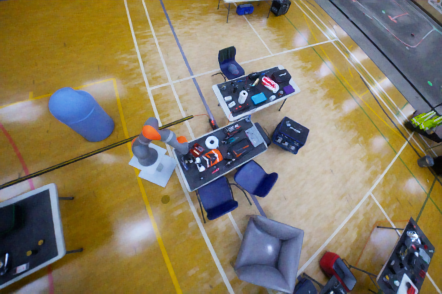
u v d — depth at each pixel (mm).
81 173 2285
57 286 1614
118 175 2444
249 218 2451
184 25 4604
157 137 1668
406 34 9758
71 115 1928
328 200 3260
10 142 2141
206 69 4065
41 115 2467
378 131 4694
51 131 2410
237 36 4995
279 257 2116
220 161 2405
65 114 1884
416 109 5880
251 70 4471
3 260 1215
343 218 3140
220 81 4010
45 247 1364
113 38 3697
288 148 3385
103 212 2143
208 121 3418
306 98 4530
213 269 2199
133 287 1838
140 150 1783
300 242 2137
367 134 4508
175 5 4931
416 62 8067
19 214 1378
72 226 1946
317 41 6111
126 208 2262
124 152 2640
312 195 3230
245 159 2530
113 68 3331
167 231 2280
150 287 1890
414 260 2300
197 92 3679
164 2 4861
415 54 8575
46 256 1335
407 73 7103
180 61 3956
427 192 4057
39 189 1571
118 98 3060
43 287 1568
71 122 2002
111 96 3034
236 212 2706
